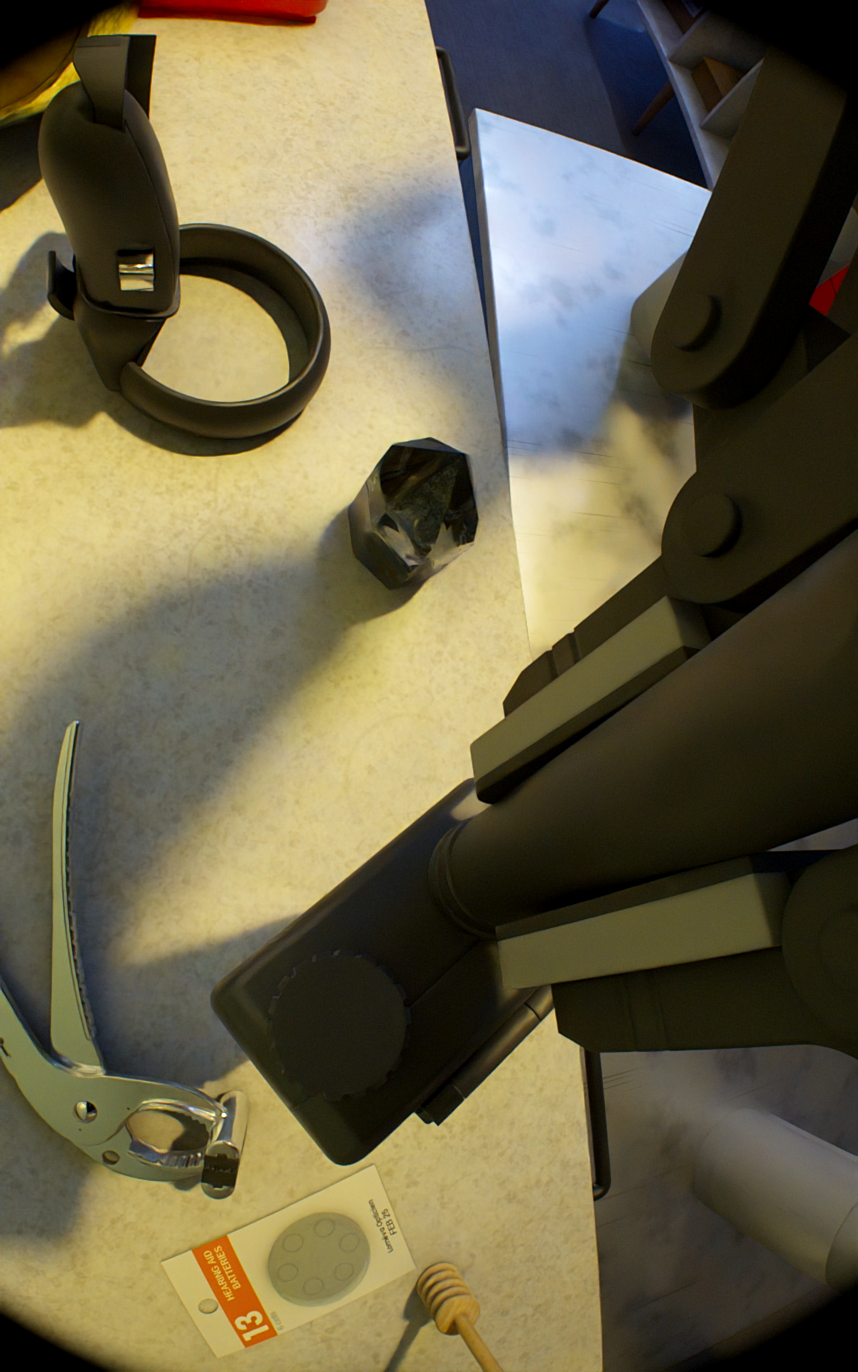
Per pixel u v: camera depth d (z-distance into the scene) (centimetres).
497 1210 27.5
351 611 28.5
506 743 7.4
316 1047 7.7
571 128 159.2
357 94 31.9
